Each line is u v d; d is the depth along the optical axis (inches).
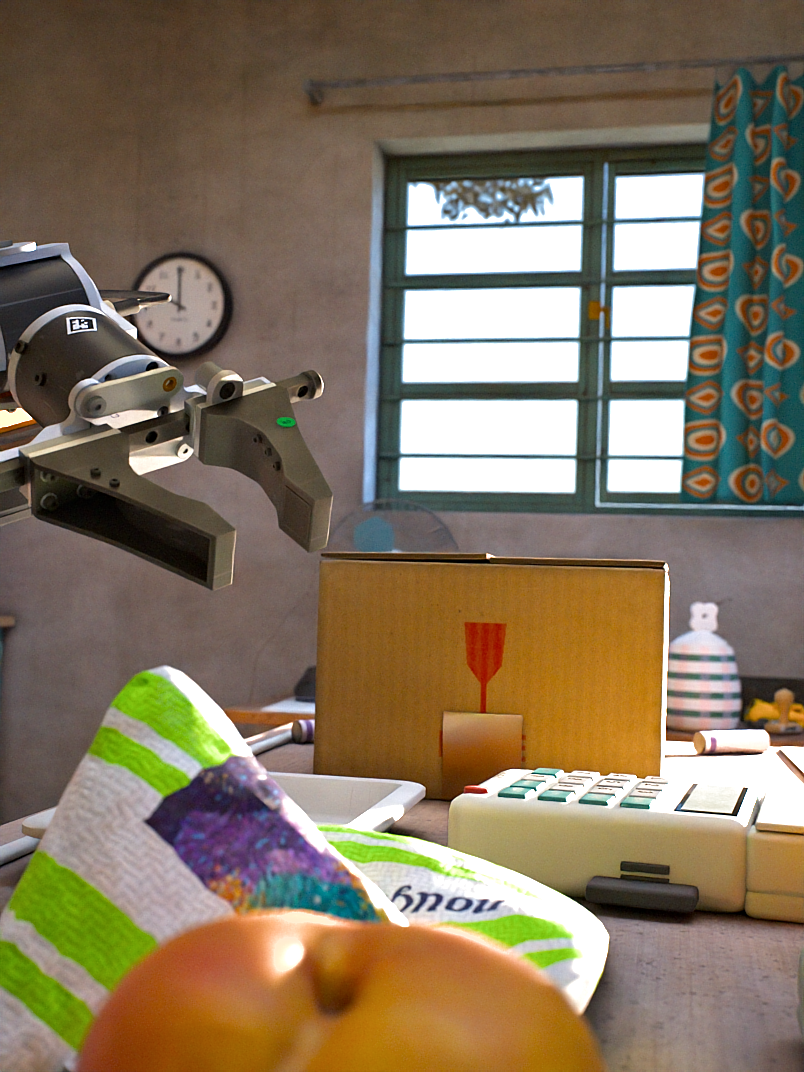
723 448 110.12
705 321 113.66
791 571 113.63
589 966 14.72
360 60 123.53
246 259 125.35
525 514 118.81
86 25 129.75
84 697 127.63
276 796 15.23
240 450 22.51
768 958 19.74
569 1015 8.56
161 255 127.30
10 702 129.33
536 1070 7.97
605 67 114.78
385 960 8.89
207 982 8.34
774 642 113.76
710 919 21.96
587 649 32.21
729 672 91.76
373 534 112.78
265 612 123.86
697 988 18.15
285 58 125.16
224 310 124.03
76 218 129.41
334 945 9.24
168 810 14.50
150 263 125.92
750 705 97.25
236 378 22.52
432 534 114.68
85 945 13.45
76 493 21.35
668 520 116.03
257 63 125.74
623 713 31.99
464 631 32.90
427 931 9.18
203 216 126.46
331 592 33.69
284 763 38.68
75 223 129.42
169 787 14.64
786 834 21.97
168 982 8.39
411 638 33.19
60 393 22.24
